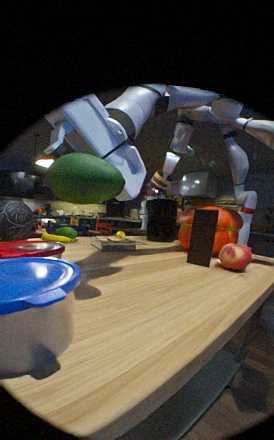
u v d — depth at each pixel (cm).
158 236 94.9
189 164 434.8
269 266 58.0
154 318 21.7
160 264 48.4
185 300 27.4
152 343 17.2
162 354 15.8
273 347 132.4
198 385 72.3
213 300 28.2
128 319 21.1
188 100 33.5
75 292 27.0
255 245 339.3
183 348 16.8
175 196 612.1
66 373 12.6
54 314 20.5
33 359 13.4
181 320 21.8
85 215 571.5
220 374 78.8
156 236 95.2
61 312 21.1
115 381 12.5
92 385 11.9
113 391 11.6
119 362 14.5
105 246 69.2
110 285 30.9
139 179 30.1
